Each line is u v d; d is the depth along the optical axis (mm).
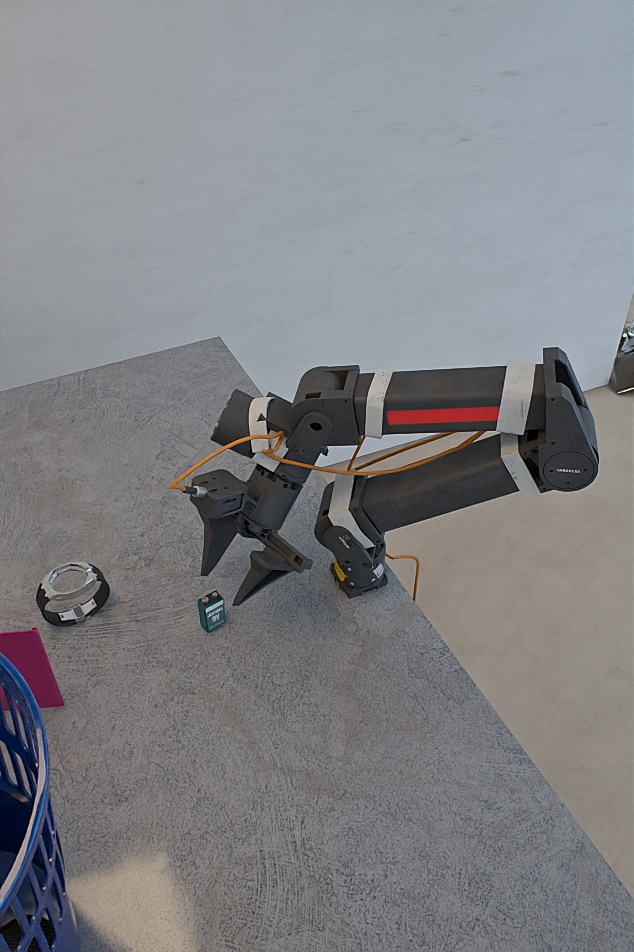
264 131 1615
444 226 1934
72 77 1413
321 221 1791
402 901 732
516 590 1928
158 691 900
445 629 1843
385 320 2035
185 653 938
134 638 954
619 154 2015
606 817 1512
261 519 897
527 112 1834
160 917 722
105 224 1598
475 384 799
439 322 2112
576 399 849
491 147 1852
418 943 705
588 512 2125
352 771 829
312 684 907
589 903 729
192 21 1437
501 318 2193
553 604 1896
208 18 1444
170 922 718
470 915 723
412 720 872
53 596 917
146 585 1014
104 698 893
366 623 970
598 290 2281
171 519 1102
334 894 737
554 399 756
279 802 804
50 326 1681
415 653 938
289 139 1646
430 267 1991
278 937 709
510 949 701
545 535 2063
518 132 1857
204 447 1215
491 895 736
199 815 793
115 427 1251
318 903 731
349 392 817
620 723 1661
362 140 1713
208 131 1570
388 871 753
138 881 745
